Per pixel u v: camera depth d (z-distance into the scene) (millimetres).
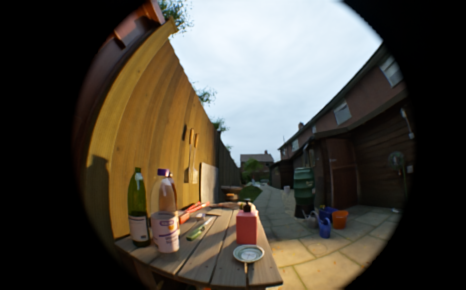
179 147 792
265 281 155
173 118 690
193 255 247
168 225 226
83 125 145
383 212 947
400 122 861
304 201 2078
